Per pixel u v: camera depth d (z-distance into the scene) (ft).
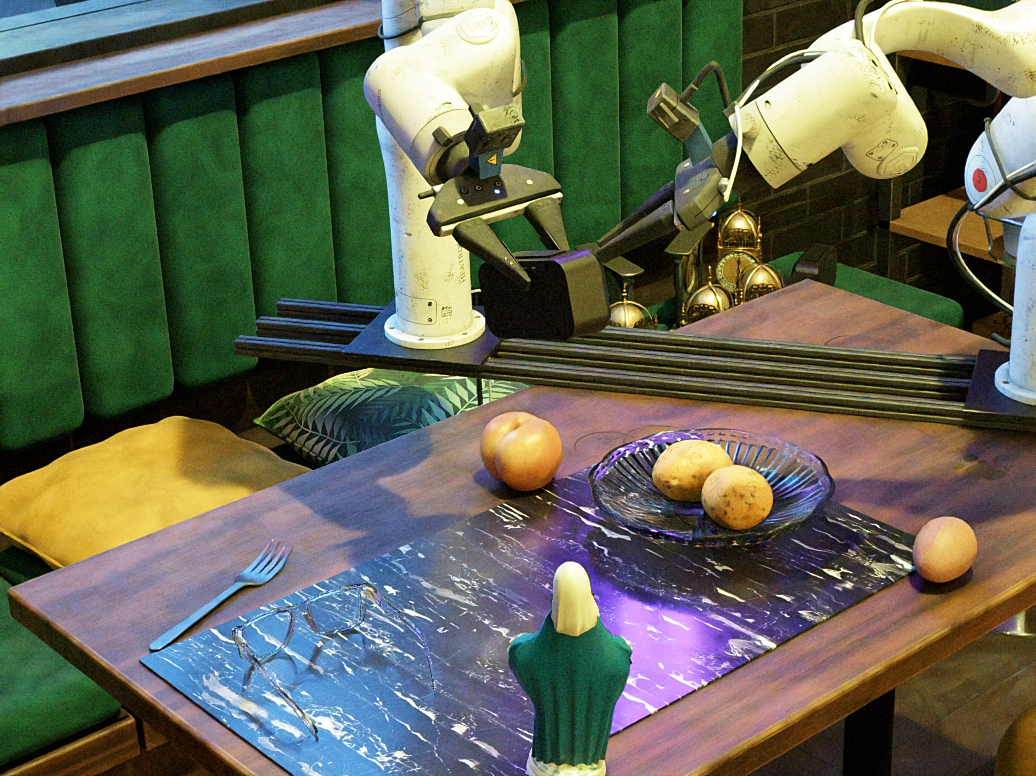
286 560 6.623
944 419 7.382
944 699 10.104
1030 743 7.201
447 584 6.416
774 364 7.787
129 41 9.373
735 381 7.650
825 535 6.620
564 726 5.332
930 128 13.730
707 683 5.833
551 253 5.831
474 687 5.854
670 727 5.645
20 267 8.982
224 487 8.549
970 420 7.353
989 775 9.492
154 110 9.253
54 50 9.128
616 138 11.252
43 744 7.731
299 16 9.829
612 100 11.136
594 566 6.488
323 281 10.157
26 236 8.957
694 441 6.759
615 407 7.634
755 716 5.679
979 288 7.718
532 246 11.056
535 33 10.614
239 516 6.924
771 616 6.159
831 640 6.037
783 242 13.038
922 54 11.662
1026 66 5.779
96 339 9.371
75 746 7.816
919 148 5.774
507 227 10.895
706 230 10.681
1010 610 6.290
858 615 6.165
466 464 7.232
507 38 6.220
